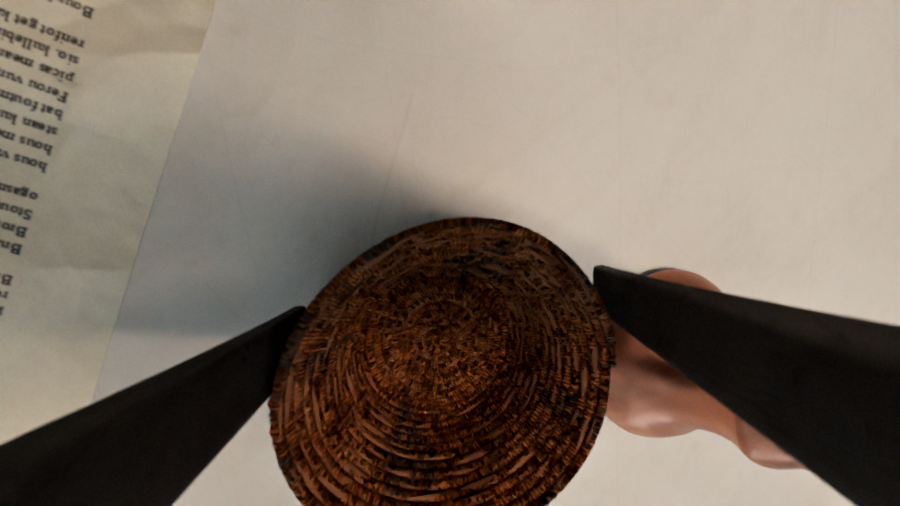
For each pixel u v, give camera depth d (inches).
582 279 3.53
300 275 4.43
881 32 6.50
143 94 3.79
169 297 4.09
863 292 7.25
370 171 4.49
